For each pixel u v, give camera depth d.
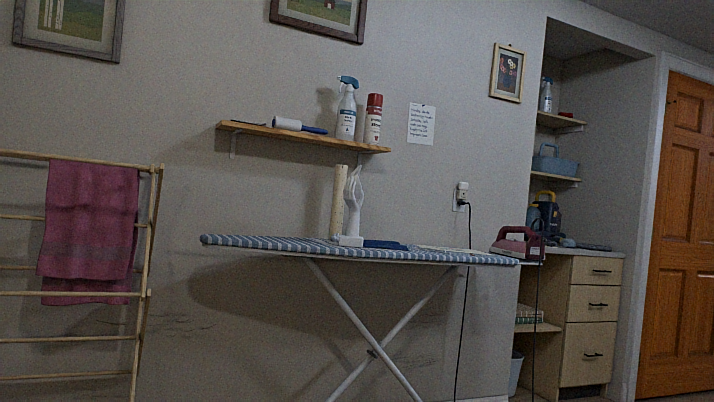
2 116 1.459
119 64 1.589
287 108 1.842
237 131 1.686
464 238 2.237
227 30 1.733
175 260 1.692
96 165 1.362
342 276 1.975
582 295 2.695
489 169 2.283
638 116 2.843
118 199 1.389
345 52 1.936
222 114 1.739
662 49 2.797
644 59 2.842
